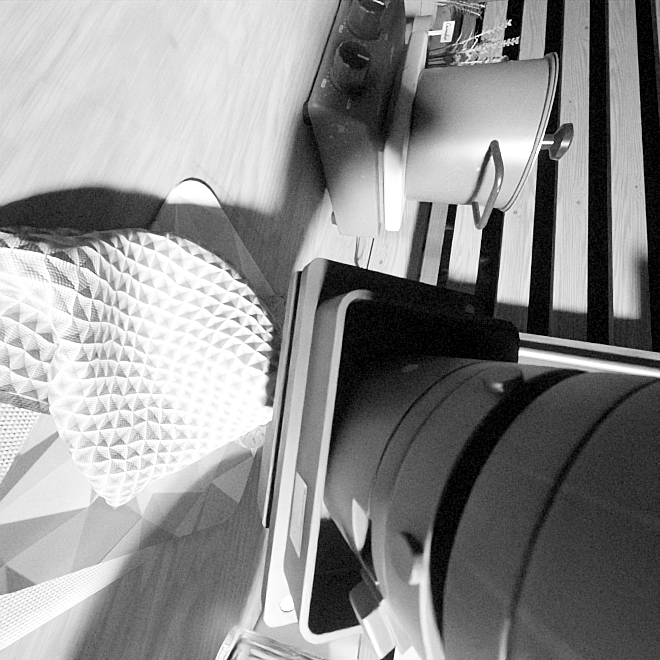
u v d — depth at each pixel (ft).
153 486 0.571
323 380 0.240
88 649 0.501
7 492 0.349
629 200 2.389
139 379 0.451
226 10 0.563
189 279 0.462
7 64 0.297
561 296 2.269
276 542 0.275
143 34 0.421
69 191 0.366
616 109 2.651
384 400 0.205
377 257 2.662
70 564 0.437
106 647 0.537
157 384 0.476
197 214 0.565
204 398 0.493
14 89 0.305
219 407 0.494
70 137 0.358
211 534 0.823
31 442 0.364
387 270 2.606
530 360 1.908
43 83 0.326
